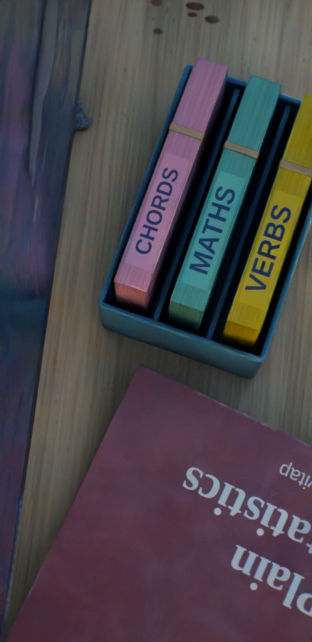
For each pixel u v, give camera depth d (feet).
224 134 1.843
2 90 0.865
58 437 1.873
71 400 1.888
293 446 1.779
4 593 1.209
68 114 1.314
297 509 1.756
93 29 2.051
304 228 1.783
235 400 1.889
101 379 1.897
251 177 1.797
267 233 1.687
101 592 1.725
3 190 0.921
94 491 1.761
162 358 1.906
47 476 1.858
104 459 1.773
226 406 1.794
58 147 1.254
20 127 0.972
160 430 1.785
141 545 1.742
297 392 1.893
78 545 1.742
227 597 1.724
